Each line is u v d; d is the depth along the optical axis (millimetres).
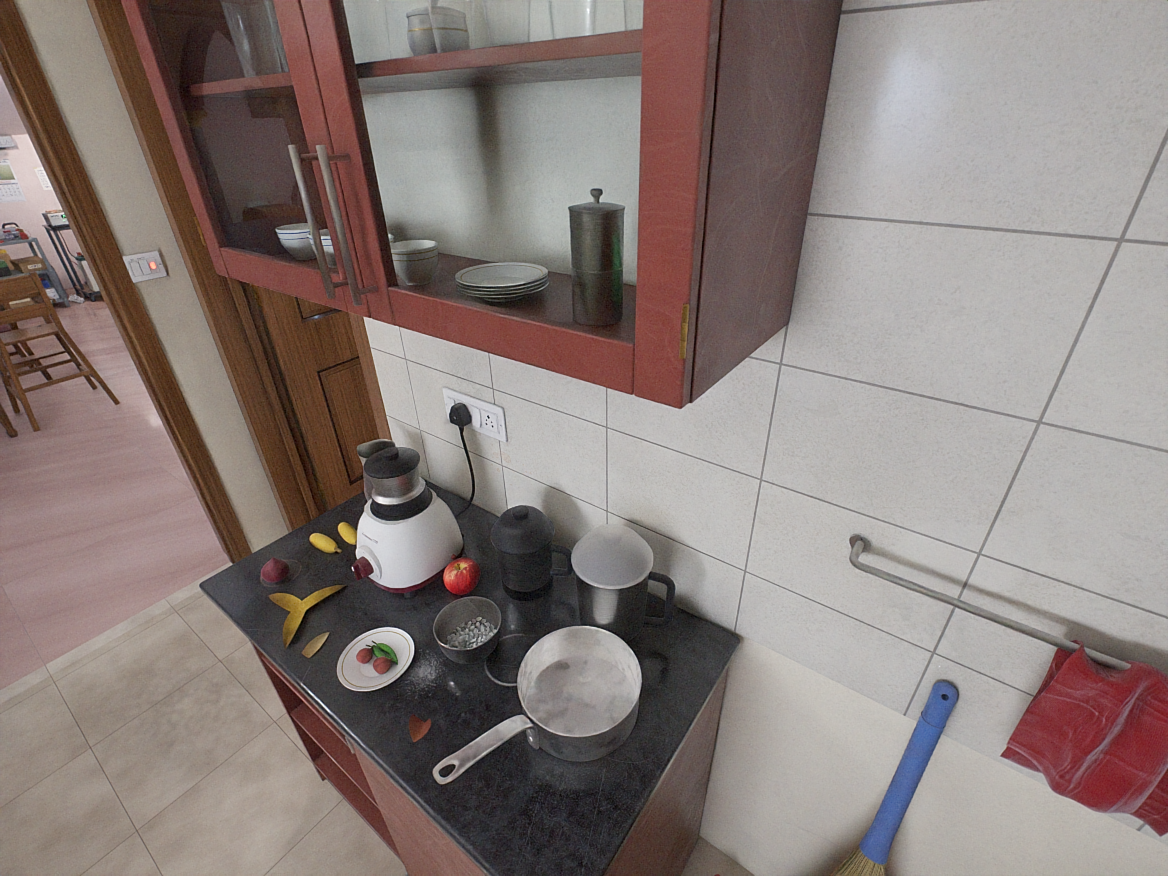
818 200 652
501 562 1093
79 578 2364
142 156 1750
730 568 987
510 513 1090
